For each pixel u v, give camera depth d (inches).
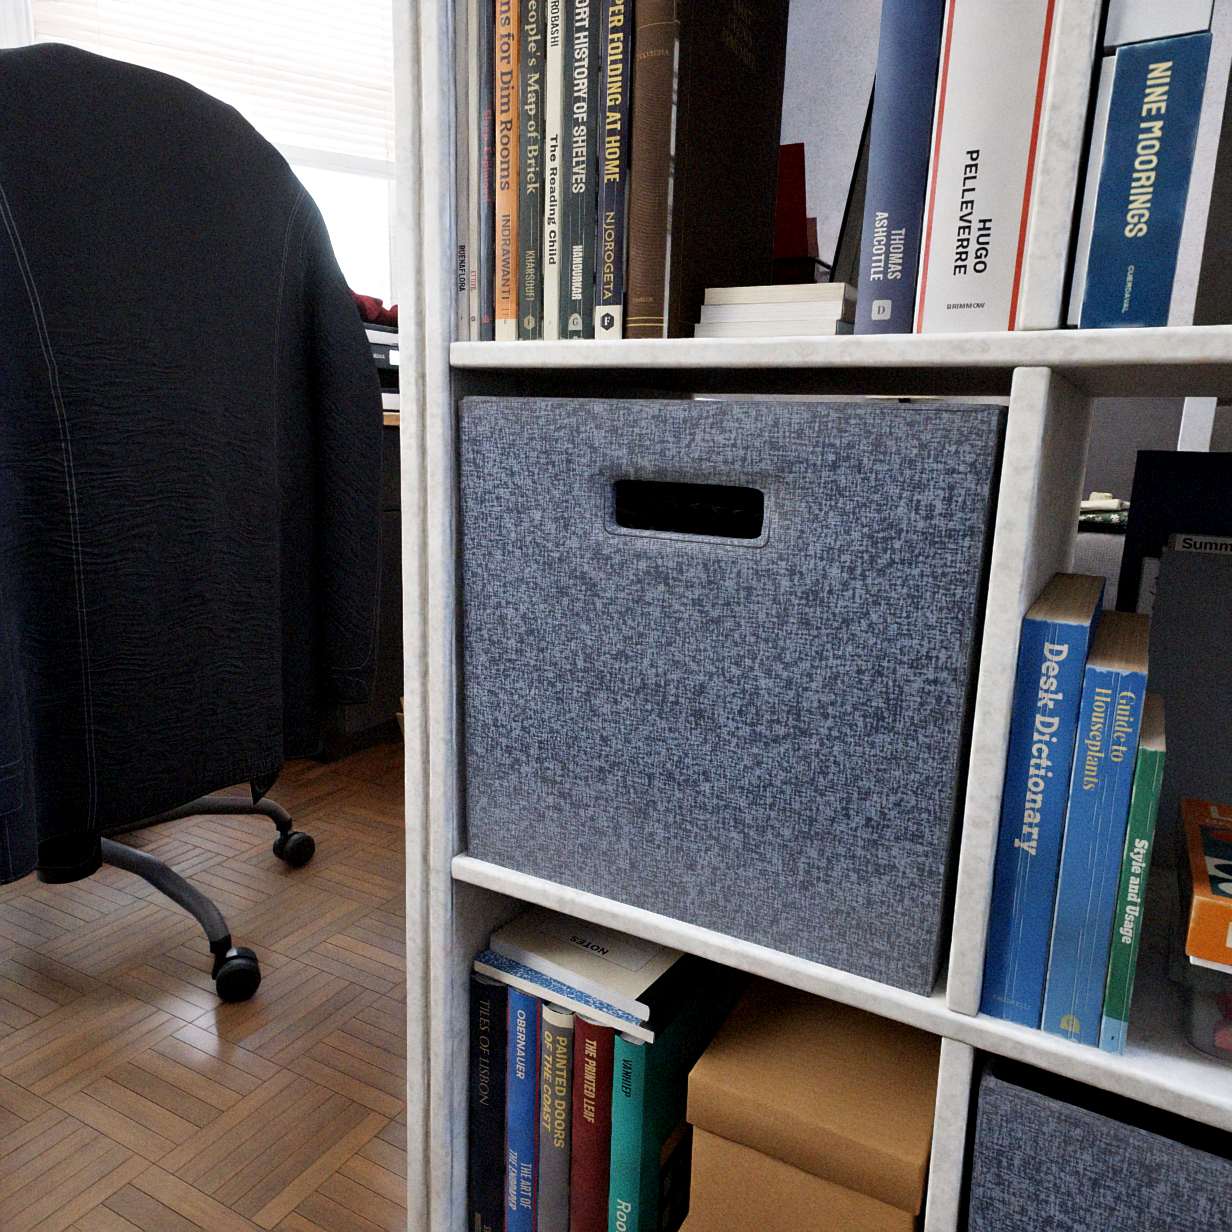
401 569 77.02
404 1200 34.11
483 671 25.05
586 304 22.01
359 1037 42.74
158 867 46.27
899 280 18.67
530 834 25.21
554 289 22.35
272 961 48.43
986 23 17.29
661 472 21.50
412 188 23.29
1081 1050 19.09
